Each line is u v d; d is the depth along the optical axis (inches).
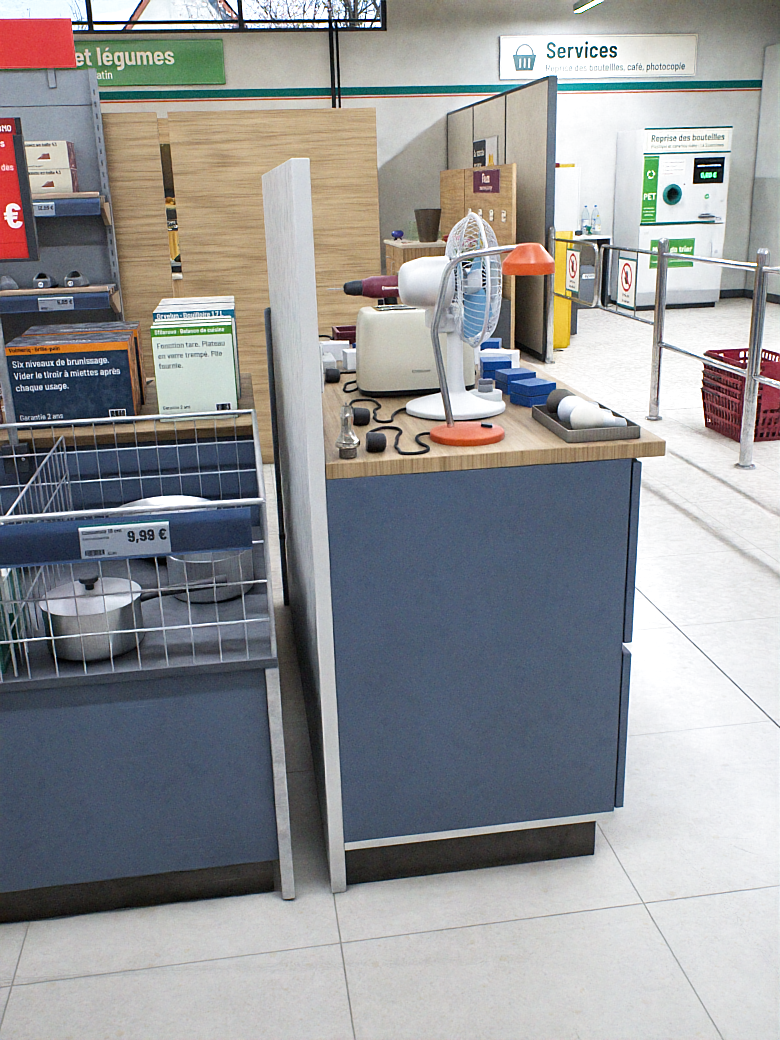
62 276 185.45
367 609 71.73
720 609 128.84
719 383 213.66
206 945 73.98
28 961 72.97
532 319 318.89
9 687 69.34
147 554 67.09
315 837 85.94
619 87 425.50
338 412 83.31
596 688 76.65
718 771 93.67
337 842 77.54
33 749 71.58
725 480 183.71
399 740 75.51
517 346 338.33
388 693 74.11
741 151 441.80
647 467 193.60
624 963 71.04
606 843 83.98
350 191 190.37
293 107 409.04
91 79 174.90
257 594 82.99
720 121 436.35
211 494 99.85
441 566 71.53
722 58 428.15
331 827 77.03
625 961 71.21
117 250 187.49
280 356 101.94
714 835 84.57
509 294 303.43
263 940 74.30
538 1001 67.97
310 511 68.87
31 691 70.17
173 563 81.09
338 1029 66.21
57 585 86.27
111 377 98.03
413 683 74.16
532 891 78.56
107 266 186.07
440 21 407.11
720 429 217.35
